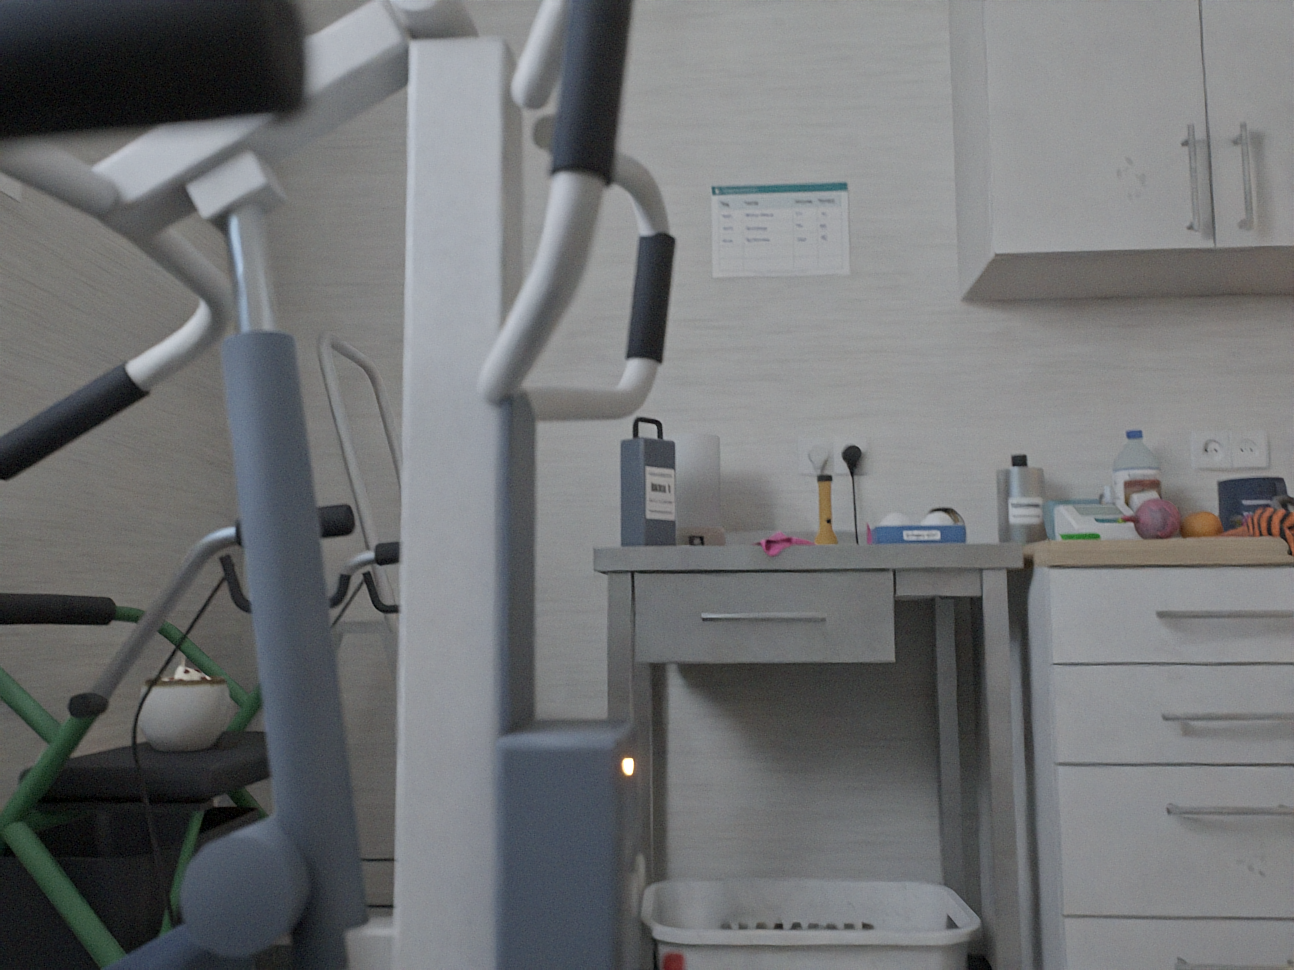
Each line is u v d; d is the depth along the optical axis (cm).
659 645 191.5
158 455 215.0
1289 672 176.9
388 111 261.4
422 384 71.7
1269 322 242.2
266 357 73.8
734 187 253.2
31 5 23.5
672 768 240.7
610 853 65.0
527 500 74.6
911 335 247.3
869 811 236.9
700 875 237.9
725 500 246.2
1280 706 176.5
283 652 71.3
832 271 249.6
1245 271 226.2
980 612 191.2
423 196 73.0
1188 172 213.8
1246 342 242.1
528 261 255.2
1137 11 217.8
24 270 174.8
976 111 227.9
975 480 242.9
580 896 64.8
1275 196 212.1
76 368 188.4
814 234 250.8
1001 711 187.0
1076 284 234.6
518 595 71.0
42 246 179.5
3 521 168.9
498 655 69.6
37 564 177.0
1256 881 173.9
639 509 201.4
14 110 24.0
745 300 250.7
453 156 73.2
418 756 69.1
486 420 71.1
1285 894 173.4
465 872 68.2
